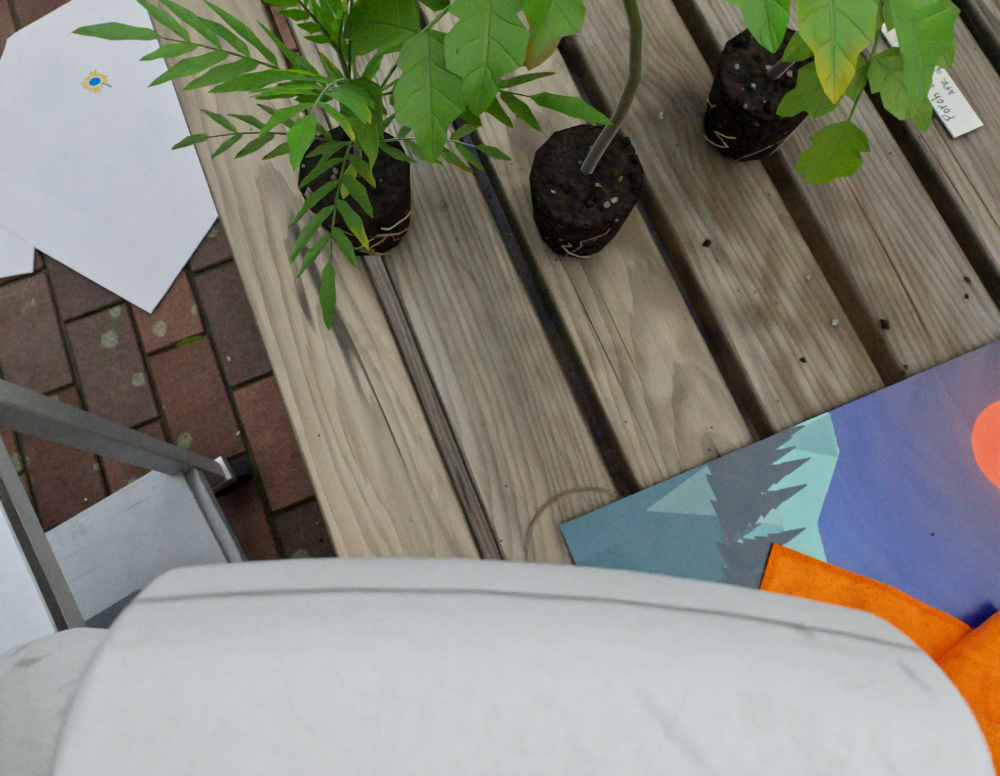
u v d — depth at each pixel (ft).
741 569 1.113
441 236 1.258
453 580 0.191
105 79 4.341
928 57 0.647
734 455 1.155
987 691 1.026
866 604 1.075
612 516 1.134
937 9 0.626
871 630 0.196
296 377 1.200
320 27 0.767
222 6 1.373
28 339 3.979
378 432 1.177
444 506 1.149
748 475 1.147
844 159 0.868
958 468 1.147
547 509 1.146
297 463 3.805
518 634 0.172
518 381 1.196
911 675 0.179
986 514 1.130
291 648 0.167
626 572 0.209
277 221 1.267
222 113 1.318
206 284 4.046
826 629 0.191
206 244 4.098
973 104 1.310
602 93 1.324
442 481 1.158
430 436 1.177
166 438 3.850
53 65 4.369
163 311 4.007
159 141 4.239
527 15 0.666
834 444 1.157
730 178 1.279
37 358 3.953
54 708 0.480
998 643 1.035
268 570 0.197
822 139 0.852
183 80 1.335
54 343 3.973
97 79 4.343
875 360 1.244
